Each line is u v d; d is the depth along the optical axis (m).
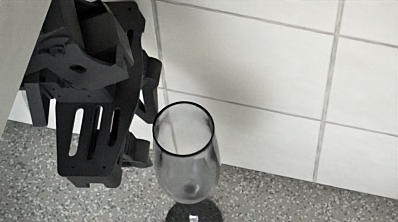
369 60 0.851
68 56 0.703
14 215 1.060
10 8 0.455
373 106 0.918
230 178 1.087
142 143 0.820
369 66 0.859
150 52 0.914
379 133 0.961
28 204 1.066
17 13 0.465
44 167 1.084
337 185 1.083
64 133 0.789
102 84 0.746
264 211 1.073
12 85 0.479
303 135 0.997
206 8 0.831
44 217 1.060
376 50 0.835
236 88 0.940
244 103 0.963
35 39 0.498
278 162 1.063
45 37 0.686
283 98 0.939
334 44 0.840
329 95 0.916
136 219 1.063
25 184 1.075
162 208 1.070
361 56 0.848
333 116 0.950
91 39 0.735
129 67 0.760
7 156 1.088
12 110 1.083
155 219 1.064
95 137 0.800
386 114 0.926
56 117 0.796
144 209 1.069
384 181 1.051
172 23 0.862
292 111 0.958
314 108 0.944
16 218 1.059
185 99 0.980
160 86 0.967
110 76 0.739
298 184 1.087
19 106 1.070
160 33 0.881
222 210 1.072
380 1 0.774
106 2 0.829
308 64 0.876
